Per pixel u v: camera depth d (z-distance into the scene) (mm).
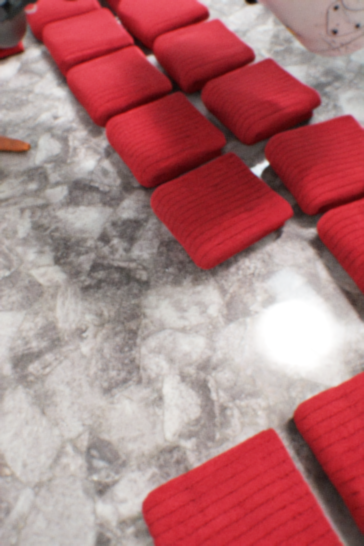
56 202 425
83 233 402
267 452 262
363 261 324
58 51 511
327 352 323
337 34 291
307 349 325
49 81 536
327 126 411
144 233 396
